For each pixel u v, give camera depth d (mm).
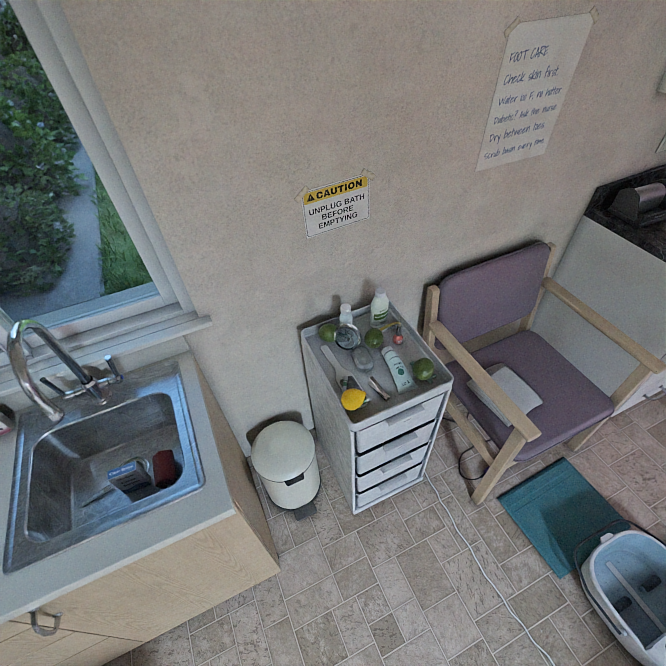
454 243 1367
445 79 937
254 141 846
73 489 1037
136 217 921
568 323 1845
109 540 809
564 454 1803
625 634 1256
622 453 1794
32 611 808
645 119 1354
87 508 1002
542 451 1388
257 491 1753
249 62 744
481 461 1799
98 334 1059
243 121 810
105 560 784
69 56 658
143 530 819
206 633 1416
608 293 1605
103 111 728
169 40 672
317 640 1388
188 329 1077
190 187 854
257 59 746
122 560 783
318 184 983
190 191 860
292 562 1557
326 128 894
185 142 790
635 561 1470
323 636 1395
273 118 831
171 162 804
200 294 1056
